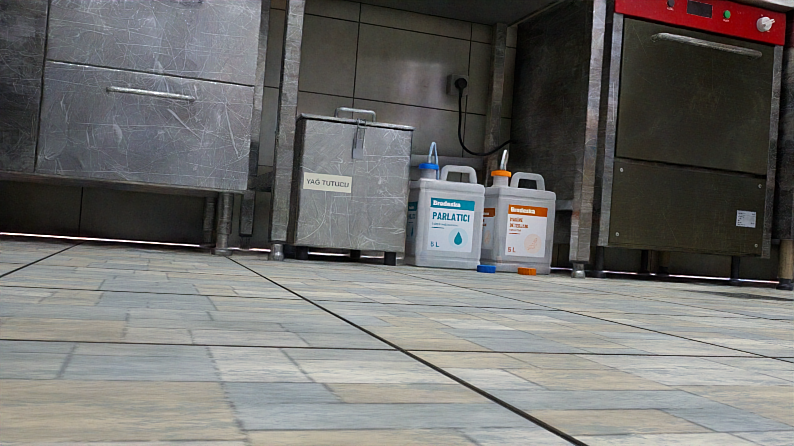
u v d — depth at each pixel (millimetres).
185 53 1703
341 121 1857
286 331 583
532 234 2020
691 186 2109
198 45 1712
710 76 2122
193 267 1264
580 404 392
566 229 2173
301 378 407
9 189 2137
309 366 444
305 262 1745
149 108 1680
